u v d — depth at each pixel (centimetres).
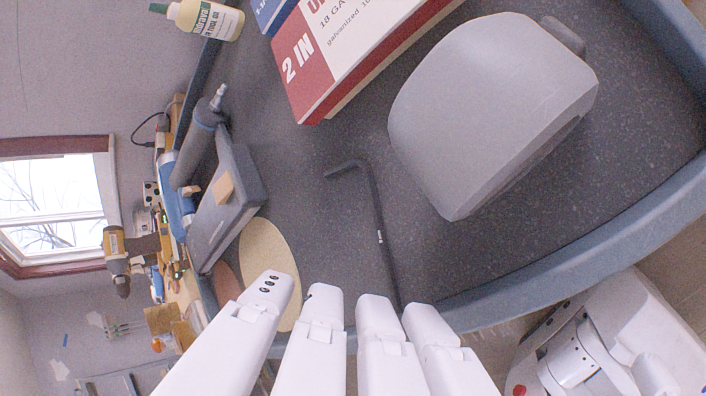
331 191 18.1
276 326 6.7
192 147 30.3
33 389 63.3
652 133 5.7
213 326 5.1
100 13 34.8
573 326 47.1
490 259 11.1
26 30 21.9
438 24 11.9
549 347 51.3
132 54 49.9
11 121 33.3
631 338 30.0
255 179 23.2
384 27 11.1
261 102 24.2
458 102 5.3
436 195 6.7
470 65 5.0
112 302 174.5
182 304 79.6
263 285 8.1
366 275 16.3
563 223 8.8
